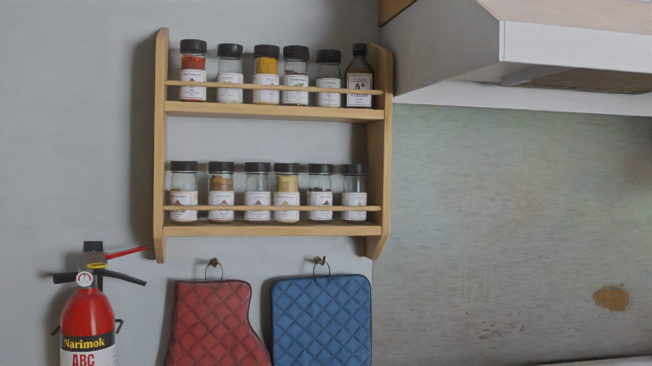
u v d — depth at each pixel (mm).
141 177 993
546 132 1164
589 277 1199
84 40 964
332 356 1035
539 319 1175
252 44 1028
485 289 1145
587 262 1196
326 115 955
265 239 1045
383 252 1094
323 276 1034
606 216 1203
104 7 970
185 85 908
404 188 1099
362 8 1071
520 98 1142
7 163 943
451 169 1120
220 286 980
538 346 1177
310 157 1058
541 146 1163
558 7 730
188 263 1015
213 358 978
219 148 1021
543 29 654
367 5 1073
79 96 965
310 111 949
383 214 980
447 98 1107
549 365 1142
